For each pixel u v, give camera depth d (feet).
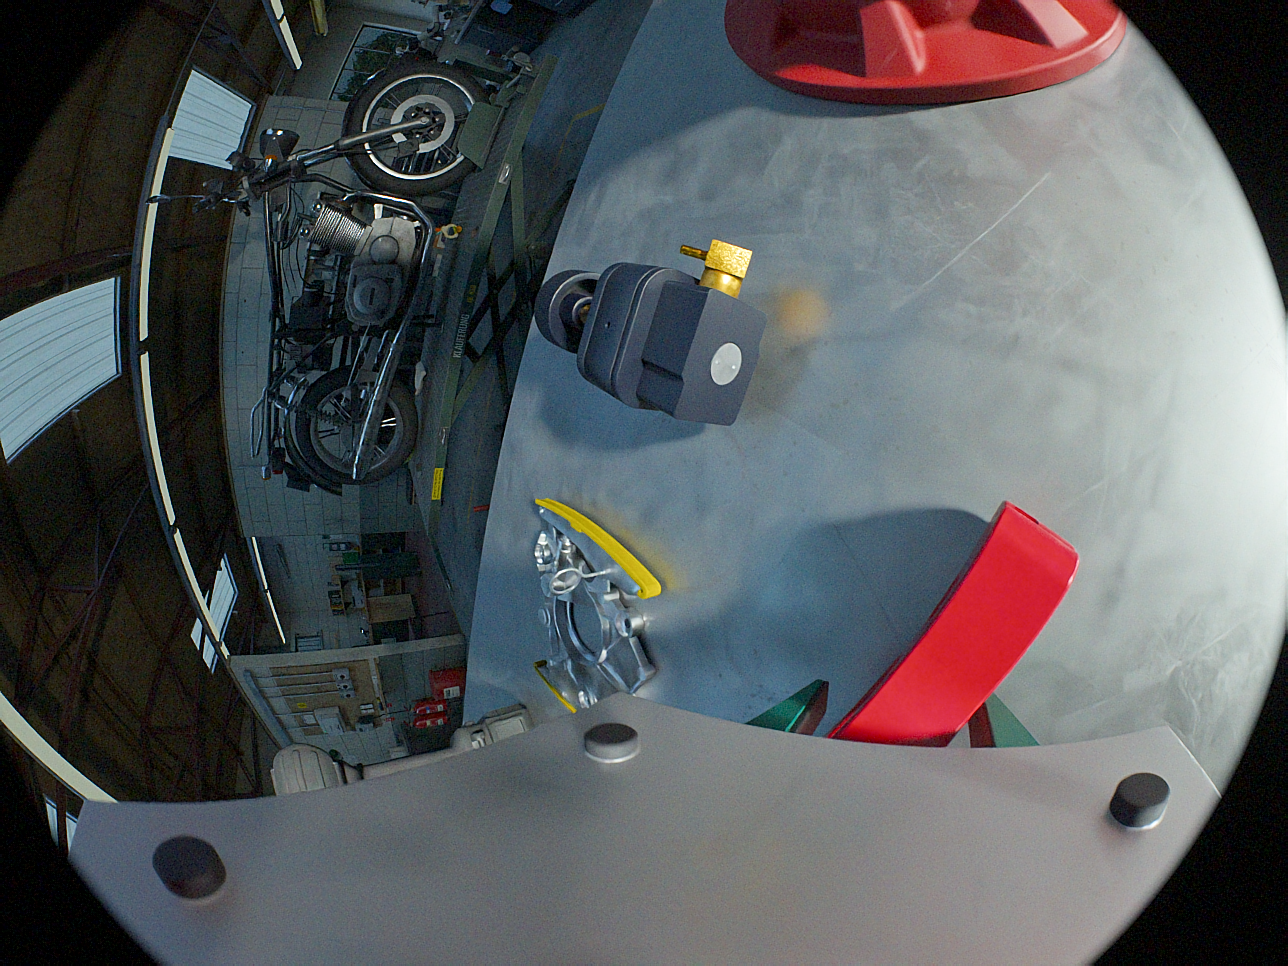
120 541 4.678
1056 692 0.187
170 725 6.823
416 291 4.714
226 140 6.935
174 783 4.360
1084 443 0.191
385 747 12.663
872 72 0.251
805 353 0.420
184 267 7.596
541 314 0.609
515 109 3.720
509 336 8.497
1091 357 0.178
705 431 0.543
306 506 11.838
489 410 9.407
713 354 0.394
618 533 0.698
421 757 0.827
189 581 7.179
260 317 8.144
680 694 0.575
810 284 0.407
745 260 0.374
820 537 0.410
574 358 0.812
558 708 0.901
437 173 4.236
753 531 0.482
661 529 0.613
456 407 5.788
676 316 0.386
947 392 0.297
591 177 0.773
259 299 7.872
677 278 0.406
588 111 6.131
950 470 0.298
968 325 0.273
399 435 6.029
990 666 0.180
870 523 0.364
